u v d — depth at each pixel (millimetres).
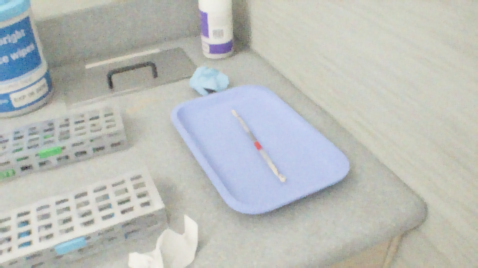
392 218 428
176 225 432
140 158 528
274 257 393
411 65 413
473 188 375
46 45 742
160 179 493
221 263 390
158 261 362
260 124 575
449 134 388
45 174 508
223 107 614
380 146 501
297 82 663
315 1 548
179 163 517
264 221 432
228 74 709
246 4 767
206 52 757
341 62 532
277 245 405
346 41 509
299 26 607
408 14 396
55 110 638
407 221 434
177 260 391
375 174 484
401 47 419
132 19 786
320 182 449
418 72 406
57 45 751
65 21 733
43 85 643
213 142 545
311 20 571
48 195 476
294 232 418
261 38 746
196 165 512
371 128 509
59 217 403
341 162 475
